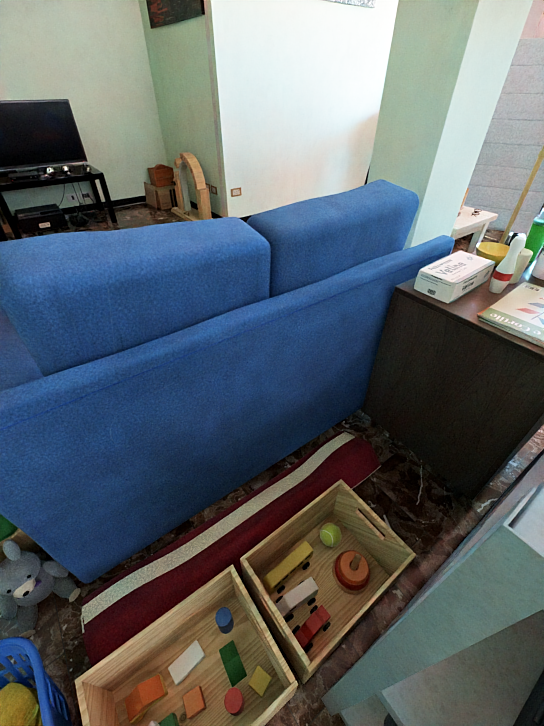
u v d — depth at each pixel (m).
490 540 0.177
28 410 0.540
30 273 0.512
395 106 1.263
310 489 1.072
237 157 2.968
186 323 0.718
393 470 1.225
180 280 0.643
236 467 1.030
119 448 0.701
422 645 0.282
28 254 0.552
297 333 0.853
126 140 3.552
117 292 0.581
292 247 0.767
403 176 1.342
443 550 1.016
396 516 1.095
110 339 0.631
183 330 0.688
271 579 0.889
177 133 3.413
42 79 2.956
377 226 0.910
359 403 1.343
